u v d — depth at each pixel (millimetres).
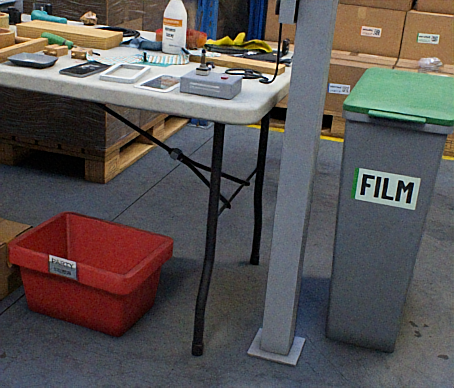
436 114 1811
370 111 1830
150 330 2121
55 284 2079
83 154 3120
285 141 1825
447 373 2043
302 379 1961
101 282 1974
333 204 3128
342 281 2068
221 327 2165
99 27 2369
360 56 4148
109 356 1989
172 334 2111
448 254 2757
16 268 2252
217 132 1825
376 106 1846
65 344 2025
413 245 1960
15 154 3255
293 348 2079
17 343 2013
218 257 2584
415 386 1975
